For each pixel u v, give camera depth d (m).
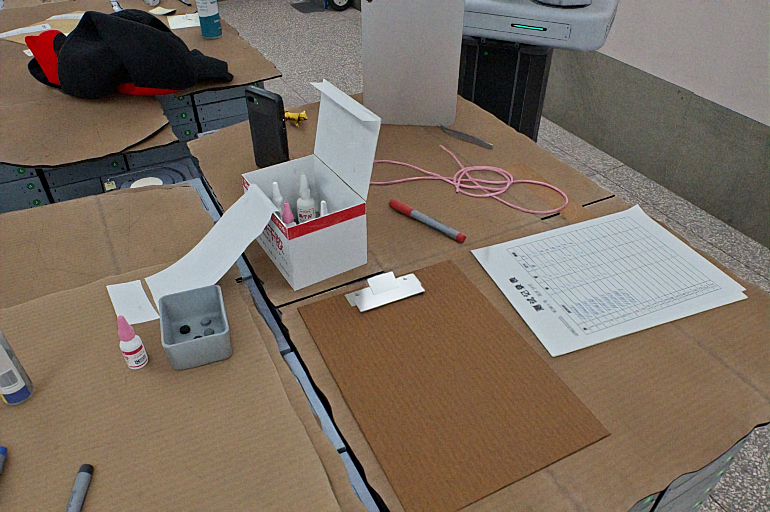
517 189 0.946
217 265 0.723
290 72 4.000
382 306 0.720
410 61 1.051
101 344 0.655
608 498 0.525
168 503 0.507
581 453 0.560
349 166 0.749
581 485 0.534
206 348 0.615
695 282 0.758
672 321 0.706
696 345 0.674
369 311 0.713
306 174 0.839
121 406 0.587
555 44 1.382
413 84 1.078
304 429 0.572
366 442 0.571
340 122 0.750
